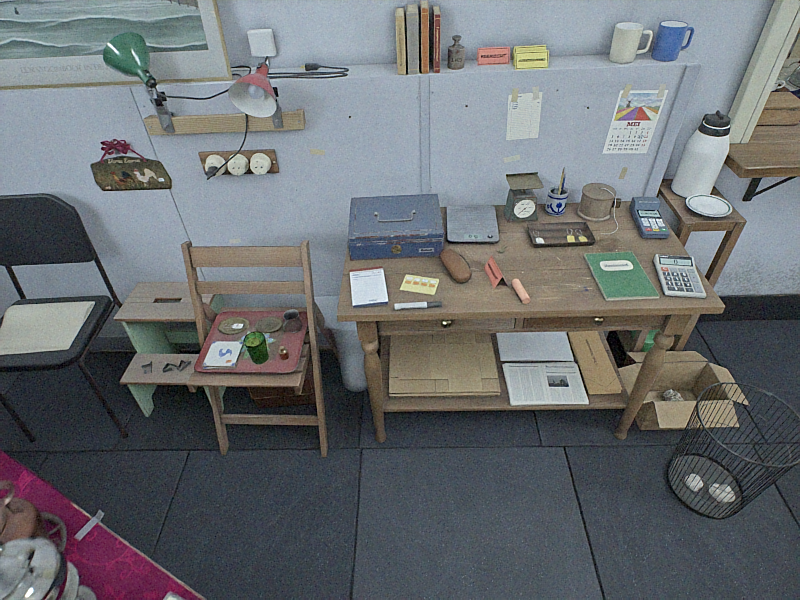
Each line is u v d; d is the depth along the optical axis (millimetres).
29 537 777
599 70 1514
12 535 848
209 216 1886
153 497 1836
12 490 851
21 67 1561
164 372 1969
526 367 1945
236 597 1574
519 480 1821
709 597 1515
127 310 1938
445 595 1552
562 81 1537
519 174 1692
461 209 1765
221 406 1910
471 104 1589
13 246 1854
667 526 1677
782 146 1708
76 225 1811
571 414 2020
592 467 1845
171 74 1564
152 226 1921
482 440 1950
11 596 702
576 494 1781
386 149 1695
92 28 1496
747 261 2139
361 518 1743
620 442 1916
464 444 1941
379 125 1639
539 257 1569
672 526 1676
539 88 1552
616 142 1665
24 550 686
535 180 1667
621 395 1838
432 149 1692
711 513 1697
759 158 1653
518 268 1534
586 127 1633
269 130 1607
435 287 1484
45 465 1956
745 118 1675
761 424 1947
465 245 1634
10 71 1569
